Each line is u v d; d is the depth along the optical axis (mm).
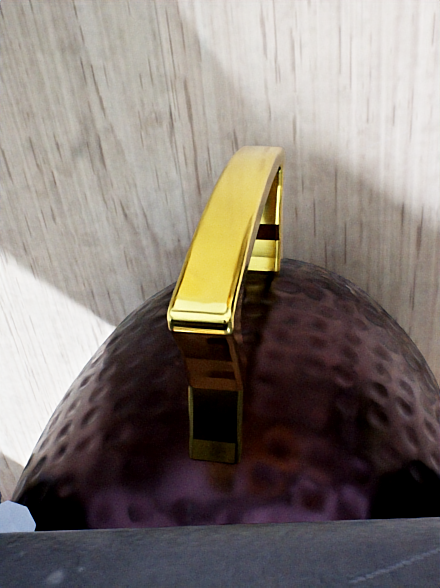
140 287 185
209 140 157
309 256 169
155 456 90
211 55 145
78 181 169
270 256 131
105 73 152
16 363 211
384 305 173
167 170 163
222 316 71
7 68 156
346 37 138
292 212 163
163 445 92
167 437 92
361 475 91
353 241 164
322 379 103
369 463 93
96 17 145
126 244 177
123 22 145
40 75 155
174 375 103
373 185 155
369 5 134
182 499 85
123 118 158
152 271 181
